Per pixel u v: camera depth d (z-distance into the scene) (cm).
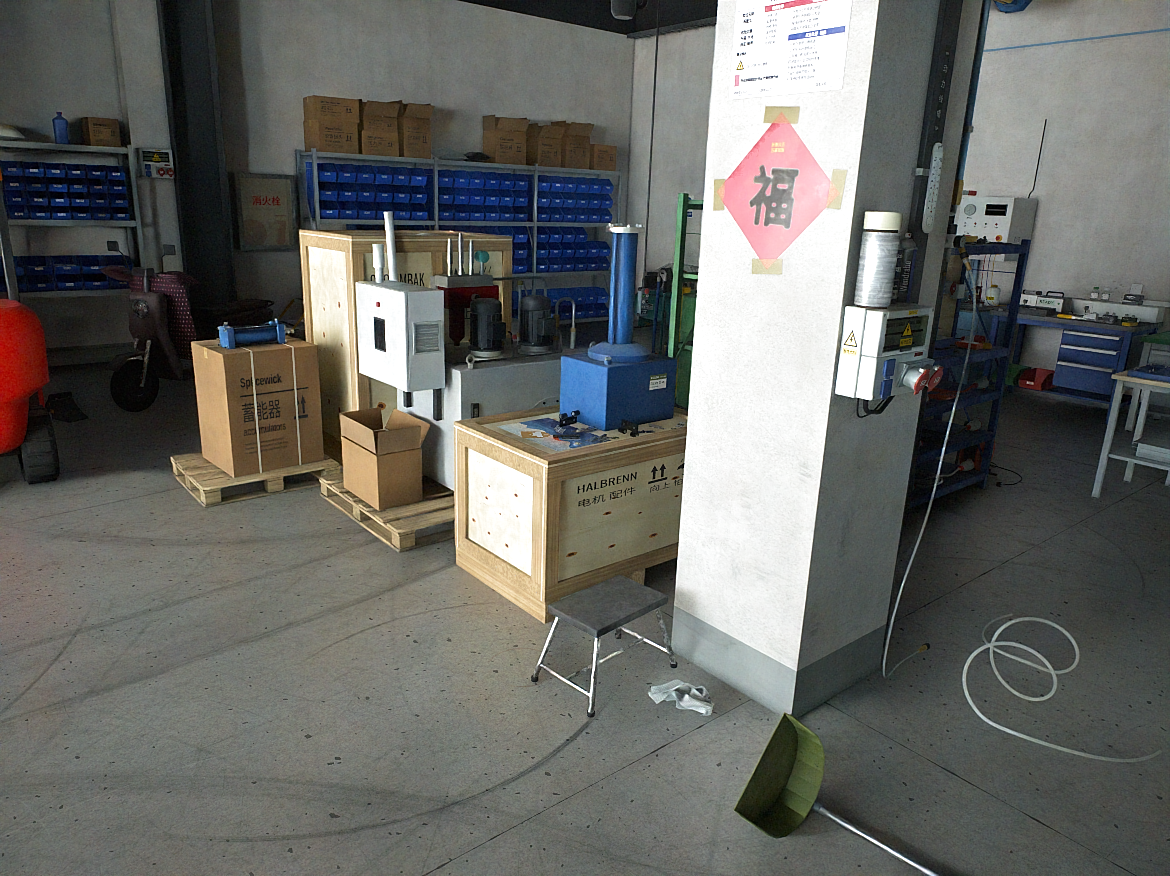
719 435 287.1
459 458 375.3
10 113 739.6
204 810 232.7
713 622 303.6
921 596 377.5
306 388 485.2
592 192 1120.2
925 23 234.7
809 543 263.9
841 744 270.8
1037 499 512.7
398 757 257.3
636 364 374.3
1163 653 334.7
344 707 281.5
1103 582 398.4
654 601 299.1
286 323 818.7
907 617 357.4
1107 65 723.5
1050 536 453.8
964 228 791.1
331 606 350.2
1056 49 752.6
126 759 252.3
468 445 367.1
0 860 213.1
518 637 330.4
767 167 254.1
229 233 845.9
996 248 460.7
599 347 382.6
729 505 288.5
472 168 1046.7
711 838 228.6
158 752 256.0
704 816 236.8
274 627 331.8
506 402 439.3
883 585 301.4
